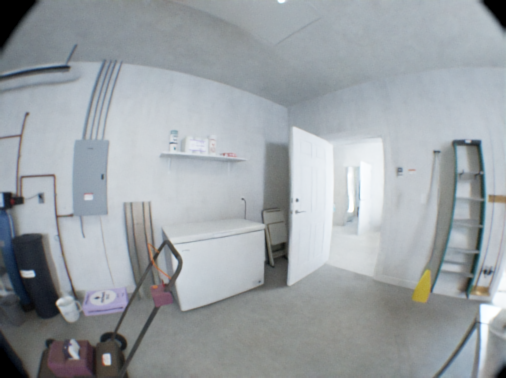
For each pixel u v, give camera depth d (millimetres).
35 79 538
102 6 430
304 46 1422
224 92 2297
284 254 3002
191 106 2013
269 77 2122
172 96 1831
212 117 2222
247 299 1794
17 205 645
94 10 418
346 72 1782
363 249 3198
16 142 562
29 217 774
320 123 2629
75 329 688
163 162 1865
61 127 994
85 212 1215
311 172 2252
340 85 2134
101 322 943
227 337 1179
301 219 2132
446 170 1247
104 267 1406
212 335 1184
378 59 1347
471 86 724
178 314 1403
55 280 940
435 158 1348
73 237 1177
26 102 545
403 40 897
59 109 925
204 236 1574
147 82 1590
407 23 662
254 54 1615
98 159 1284
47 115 826
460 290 960
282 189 3156
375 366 682
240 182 2581
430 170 1416
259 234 2006
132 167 1631
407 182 1668
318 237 2464
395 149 1757
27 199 756
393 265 1782
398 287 1637
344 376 683
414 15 528
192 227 1812
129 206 1614
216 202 2349
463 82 800
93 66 1074
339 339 1071
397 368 579
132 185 1646
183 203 2056
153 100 1686
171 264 1437
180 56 1506
